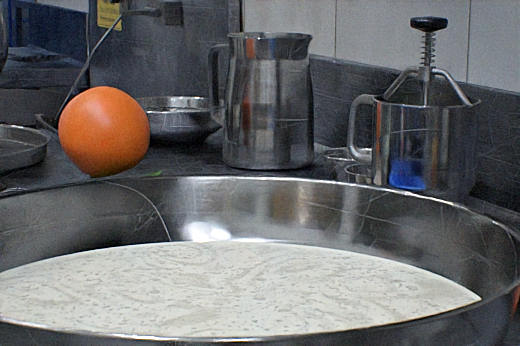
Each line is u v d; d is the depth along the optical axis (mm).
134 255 725
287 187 756
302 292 646
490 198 1119
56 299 632
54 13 2711
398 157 965
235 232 760
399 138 962
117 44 2251
